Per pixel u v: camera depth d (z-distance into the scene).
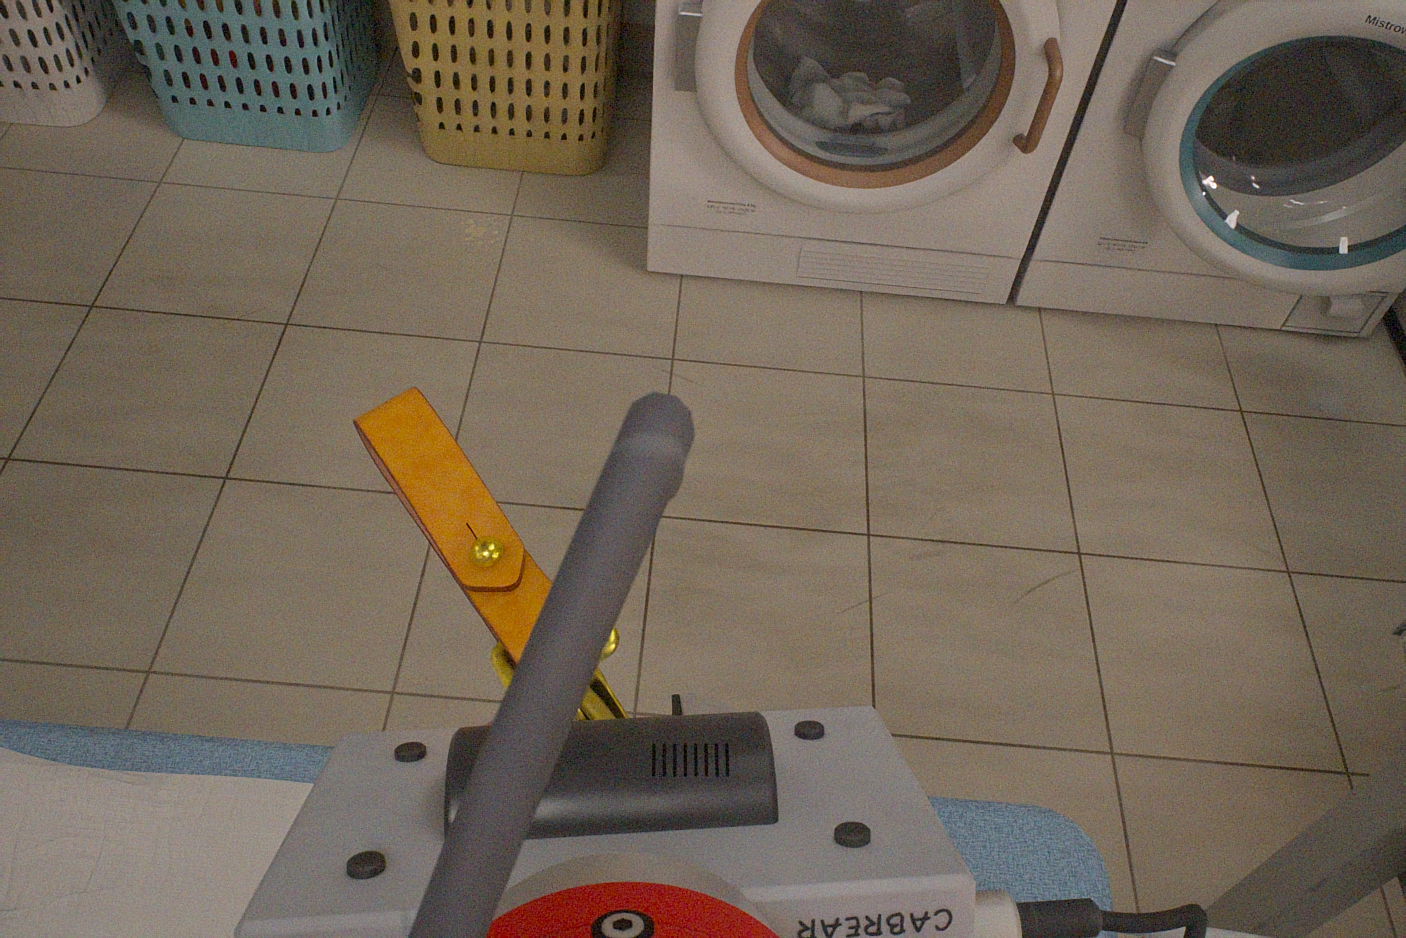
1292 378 1.907
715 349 1.853
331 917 0.175
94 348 1.762
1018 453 1.766
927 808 0.205
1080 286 1.902
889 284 1.917
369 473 1.656
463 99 1.964
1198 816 1.429
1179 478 1.759
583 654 0.093
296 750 0.465
